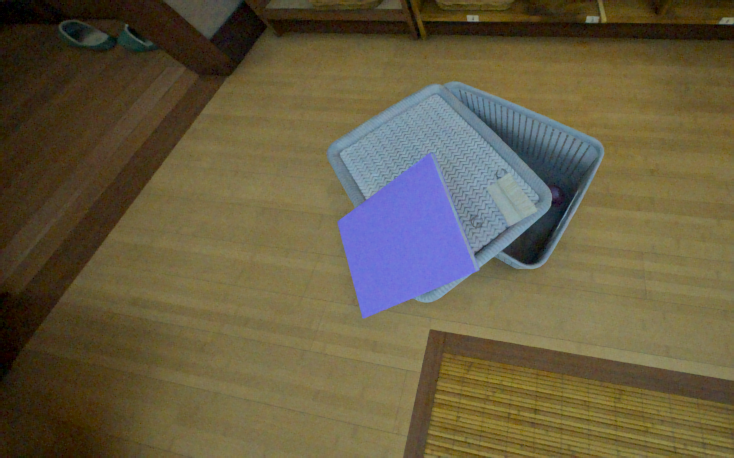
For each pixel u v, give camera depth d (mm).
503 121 535
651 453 374
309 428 418
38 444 438
